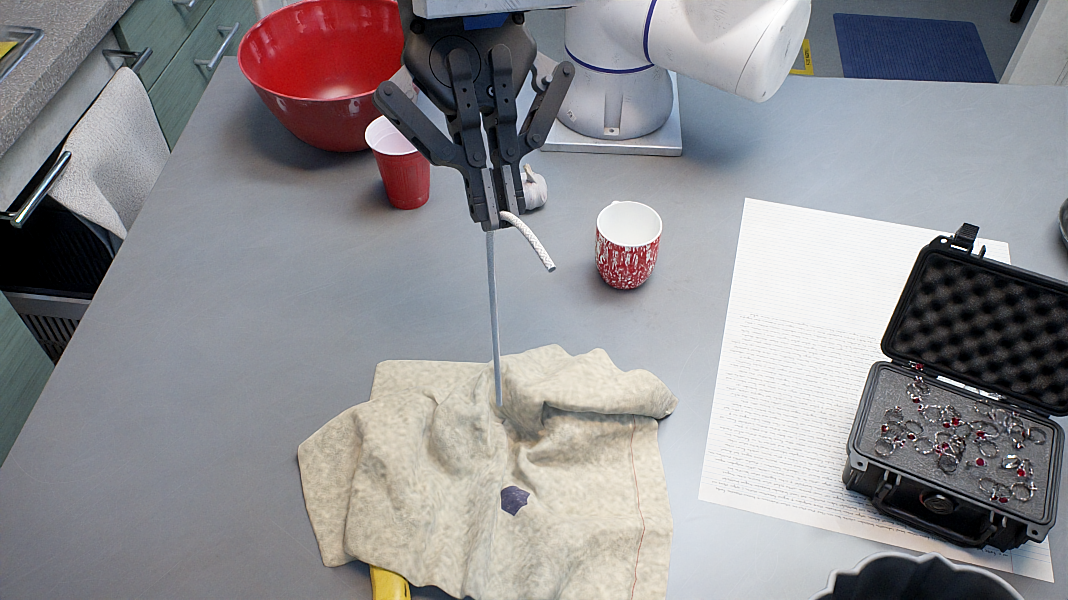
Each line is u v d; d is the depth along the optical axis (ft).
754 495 3.079
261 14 6.607
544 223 4.014
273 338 3.558
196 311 3.655
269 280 3.774
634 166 4.287
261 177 4.231
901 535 2.977
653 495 3.057
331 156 4.339
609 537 2.898
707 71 3.754
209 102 4.641
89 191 4.280
